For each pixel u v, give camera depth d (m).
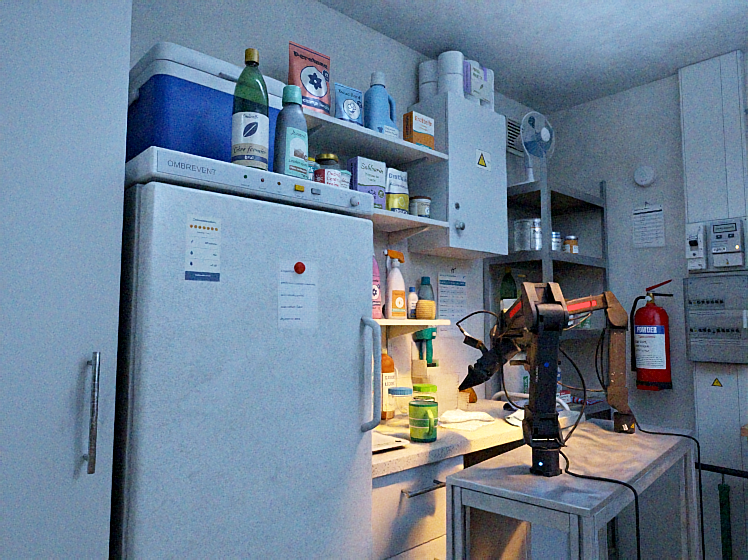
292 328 1.131
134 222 0.995
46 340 0.877
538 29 2.201
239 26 1.777
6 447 0.832
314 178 1.324
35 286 0.871
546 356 1.217
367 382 1.265
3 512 0.824
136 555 0.898
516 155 2.881
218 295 1.022
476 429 1.734
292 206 1.155
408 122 2.037
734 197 2.327
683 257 2.523
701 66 2.454
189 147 1.254
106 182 0.955
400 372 2.189
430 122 2.094
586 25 2.170
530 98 2.880
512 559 1.845
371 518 1.250
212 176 1.028
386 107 1.976
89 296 0.924
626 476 1.203
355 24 2.136
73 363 0.901
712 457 2.332
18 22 0.877
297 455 1.121
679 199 2.550
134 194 1.004
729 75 2.368
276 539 1.075
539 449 1.214
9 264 0.849
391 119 2.039
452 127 2.147
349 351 1.234
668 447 1.483
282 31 1.894
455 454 1.528
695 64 2.474
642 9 2.058
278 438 1.092
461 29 2.203
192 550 0.959
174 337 0.960
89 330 0.921
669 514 2.504
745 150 2.308
